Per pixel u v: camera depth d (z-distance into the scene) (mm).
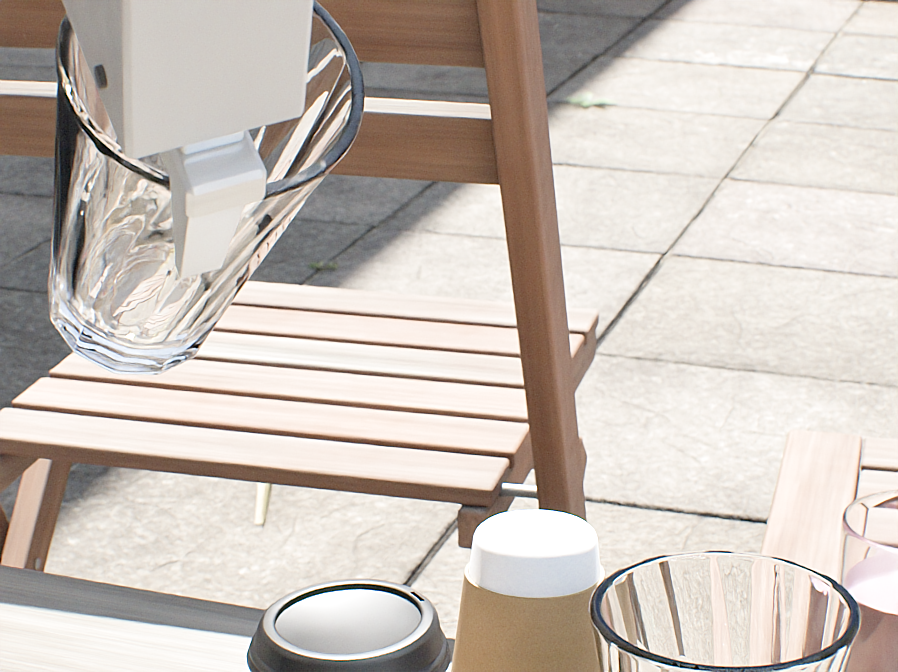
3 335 2905
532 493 1272
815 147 3903
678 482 2434
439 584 2184
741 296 3072
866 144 3930
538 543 743
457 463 1288
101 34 486
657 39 4843
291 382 1421
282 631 685
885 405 2658
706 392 2705
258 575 2203
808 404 2663
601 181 3667
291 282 3132
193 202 506
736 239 3341
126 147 495
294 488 2417
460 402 1386
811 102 4262
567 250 3284
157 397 1393
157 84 479
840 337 2905
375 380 1425
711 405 2662
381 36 1041
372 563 2232
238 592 2165
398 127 1082
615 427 2593
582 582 742
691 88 4362
